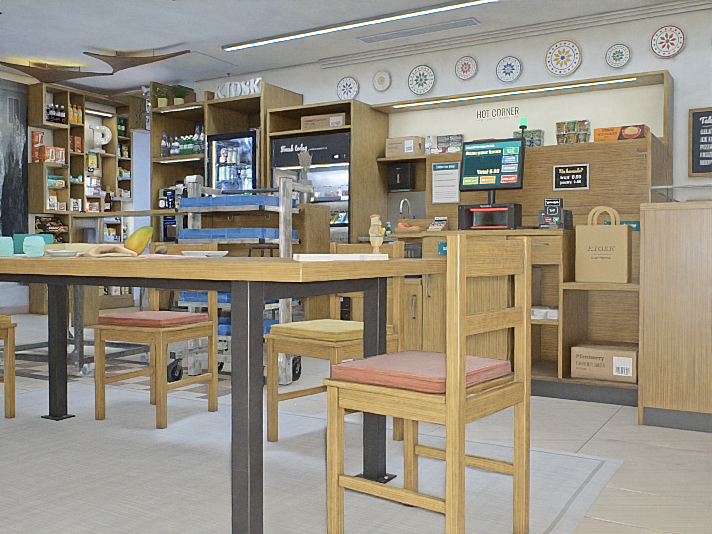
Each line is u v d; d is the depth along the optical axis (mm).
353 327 2761
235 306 1819
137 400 3675
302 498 2228
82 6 6173
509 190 4449
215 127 8002
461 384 1641
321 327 2750
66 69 8331
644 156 3818
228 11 6304
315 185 7883
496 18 6483
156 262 1851
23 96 8639
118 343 5134
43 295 8590
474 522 2032
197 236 4128
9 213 8500
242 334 1808
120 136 9555
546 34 6657
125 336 3171
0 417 3295
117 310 9208
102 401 3251
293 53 7651
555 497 2241
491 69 6940
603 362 3648
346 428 3105
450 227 4633
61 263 2049
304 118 7345
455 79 7136
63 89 8779
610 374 3630
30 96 8663
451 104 7023
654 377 3141
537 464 2585
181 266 1805
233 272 1716
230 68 8286
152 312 3375
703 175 5968
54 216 9014
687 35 6037
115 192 9521
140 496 2240
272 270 1655
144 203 9927
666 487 2348
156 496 2241
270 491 2292
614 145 4120
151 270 1860
